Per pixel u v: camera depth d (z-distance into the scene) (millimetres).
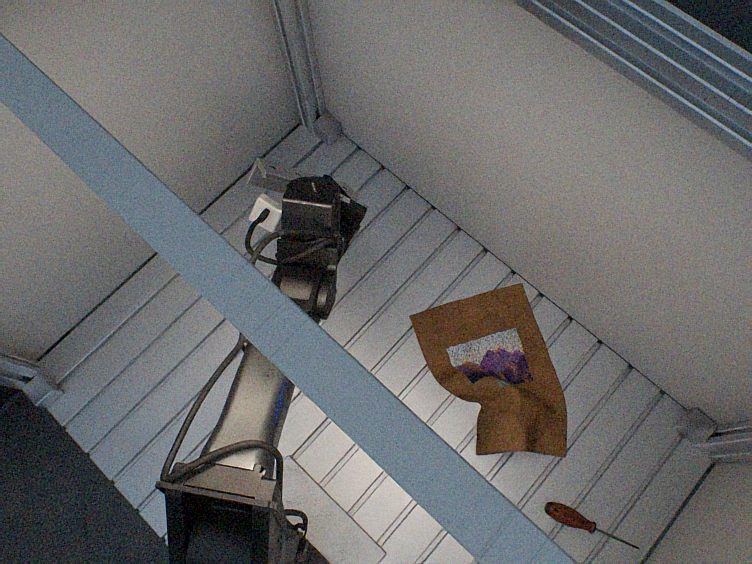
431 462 332
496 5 578
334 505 881
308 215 633
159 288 1016
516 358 964
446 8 634
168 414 946
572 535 879
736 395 796
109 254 940
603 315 900
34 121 408
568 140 652
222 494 459
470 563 870
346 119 1048
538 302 997
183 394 956
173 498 464
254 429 503
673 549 823
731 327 692
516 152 742
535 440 896
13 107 412
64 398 957
